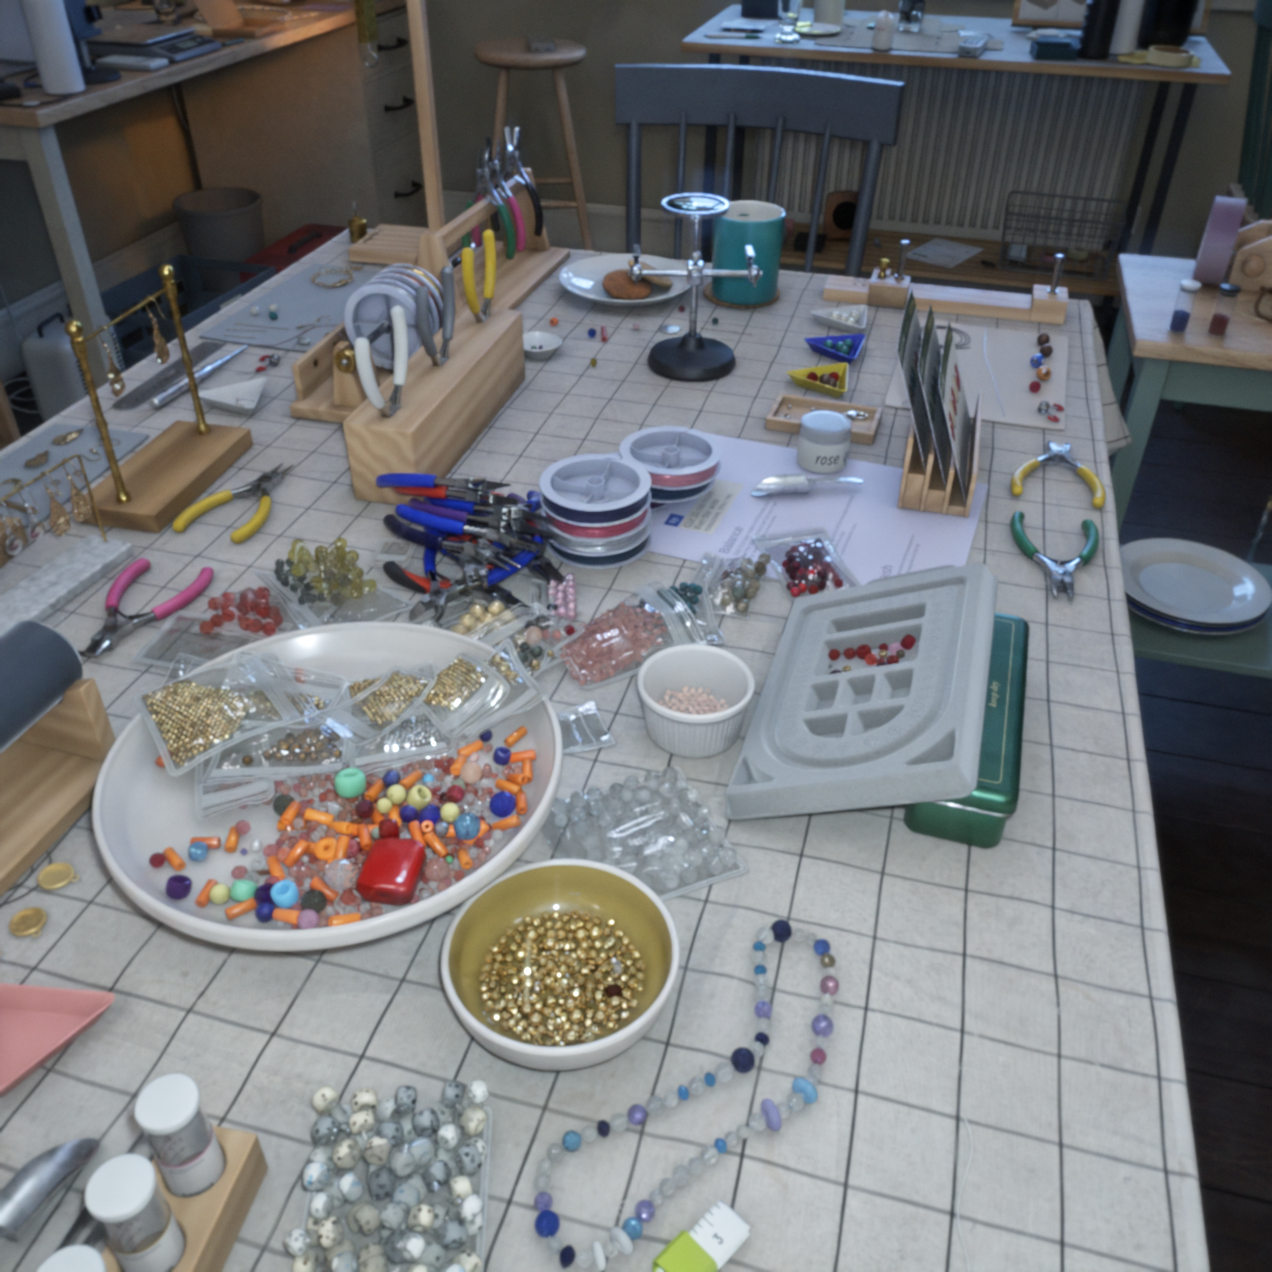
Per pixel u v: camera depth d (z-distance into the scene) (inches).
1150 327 55.76
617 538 33.39
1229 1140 51.21
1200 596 67.43
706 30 109.64
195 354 46.69
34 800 25.48
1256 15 99.04
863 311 50.58
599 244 146.65
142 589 33.12
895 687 27.22
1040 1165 19.48
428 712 25.90
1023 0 110.42
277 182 135.04
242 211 126.84
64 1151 19.41
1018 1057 21.15
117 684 29.62
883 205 132.03
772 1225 18.62
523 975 21.89
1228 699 76.25
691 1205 18.86
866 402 43.82
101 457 39.37
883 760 24.42
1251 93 107.86
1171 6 100.65
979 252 123.90
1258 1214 48.55
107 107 122.87
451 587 32.16
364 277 54.11
